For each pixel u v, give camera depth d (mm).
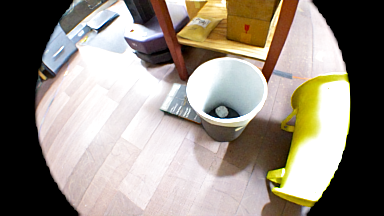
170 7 1049
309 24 1060
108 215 623
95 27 1624
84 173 759
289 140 660
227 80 621
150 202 633
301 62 876
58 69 1418
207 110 776
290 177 373
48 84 1344
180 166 697
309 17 1111
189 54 1098
